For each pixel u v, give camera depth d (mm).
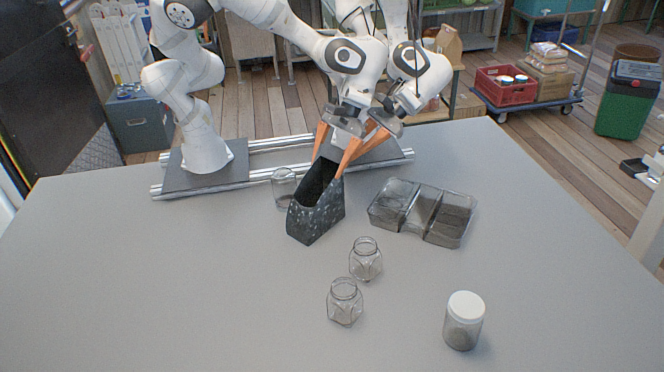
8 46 1976
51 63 2280
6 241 1316
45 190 1526
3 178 2018
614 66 2996
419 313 1025
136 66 3294
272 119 3584
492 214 1295
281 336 995
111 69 3274
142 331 1026
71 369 955
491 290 1067
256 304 1072
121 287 1141
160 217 1369
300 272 1150
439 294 1066
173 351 978
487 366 908
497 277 1099
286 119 3571
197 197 1444
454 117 3241
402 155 1499
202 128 1395
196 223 1336
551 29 4762
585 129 3184
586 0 4283
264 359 950
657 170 1323
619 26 4999
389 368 917
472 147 1601
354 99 1098
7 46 1970
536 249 1170
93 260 1229
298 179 1496
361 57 1099
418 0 4091
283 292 1098
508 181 1422
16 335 1036
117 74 3303
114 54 3214
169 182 1444
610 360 904
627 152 2914
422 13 4137
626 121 2935
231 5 1016
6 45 1964
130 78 3341
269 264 1179
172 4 988
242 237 1273
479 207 1324
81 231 1335
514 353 929
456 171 1483
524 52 4496
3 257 1259
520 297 1046
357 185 1449
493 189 1392
